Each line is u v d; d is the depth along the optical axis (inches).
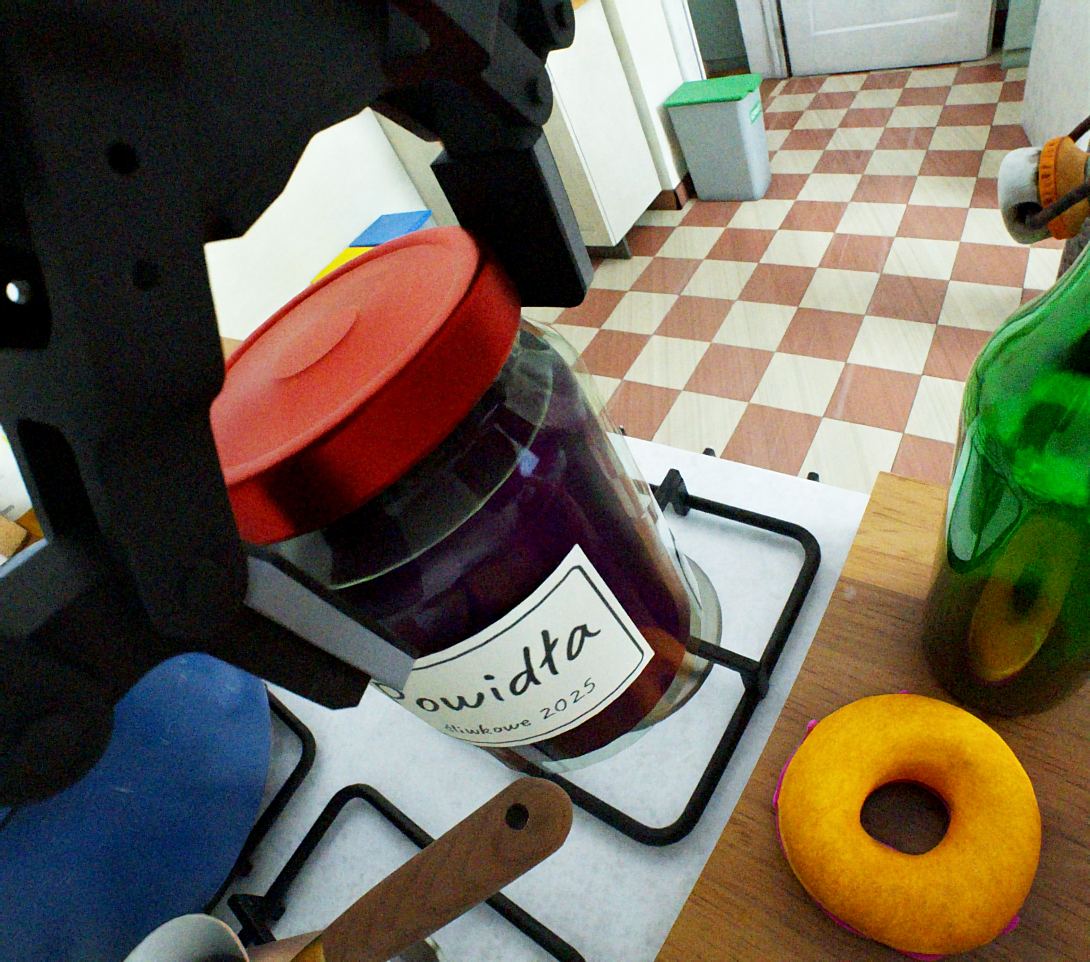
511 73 3.62
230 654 2.65
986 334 57.47
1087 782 8.62
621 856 12.44
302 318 5.09
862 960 8.35
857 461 54.60
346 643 3.12
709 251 83.68
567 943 11.22
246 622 2.72
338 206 88.31
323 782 16.17
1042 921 7.84
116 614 2.14
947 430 52.75
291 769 16.79
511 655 4.53
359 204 90.97
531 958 11.63
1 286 2.20
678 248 86.72
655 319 78.24
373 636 3.30
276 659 2.90
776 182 89.18
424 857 8.28
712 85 80.35
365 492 3.59
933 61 96.70
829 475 54.86
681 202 92.97
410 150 91.03
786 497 16.66
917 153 81.56
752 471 17.62
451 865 7.97
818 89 105.73
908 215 73.48
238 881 14.99
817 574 14.93
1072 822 8.39
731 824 10.42
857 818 8.79
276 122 2.31
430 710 5.08
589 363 77.46
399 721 16.63
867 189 80.09
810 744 9.59
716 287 77.93
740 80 78.34
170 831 12.03
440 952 12.24
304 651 3.06
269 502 3.51
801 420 59.92
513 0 3.96
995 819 7.75
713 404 65.59
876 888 7.76
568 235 4.66
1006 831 7.60
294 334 4.89
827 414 59.16
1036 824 7.66
